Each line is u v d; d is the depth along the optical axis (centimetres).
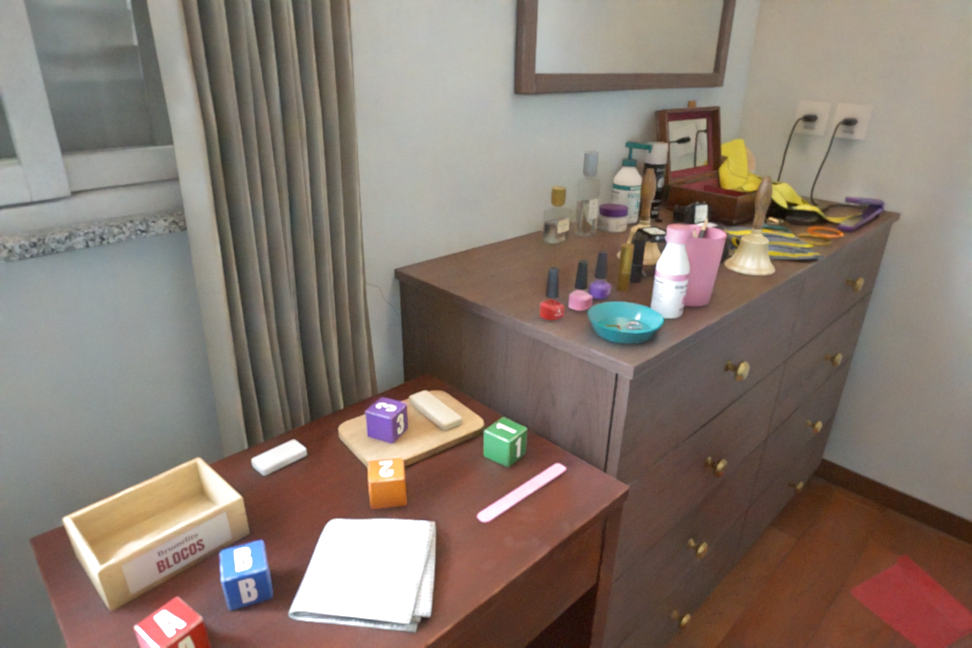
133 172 74.4
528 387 86.6
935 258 148.1
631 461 80.8
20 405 68.9
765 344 105.5
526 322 81.9
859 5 144.5
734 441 110.5
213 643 50.8
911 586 146.3
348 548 59.8
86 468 76.4
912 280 153.2
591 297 85.4
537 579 63.0
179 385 81.8
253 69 66.5
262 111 68.4
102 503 59.3
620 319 82.0
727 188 148.9
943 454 158.8
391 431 74.9
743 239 102.5
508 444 72.2
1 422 68.0
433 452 75.6
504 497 68.5
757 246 101.0
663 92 141.4
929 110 140.5
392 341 106.5
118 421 77.5
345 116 78.1
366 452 74.2
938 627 135.0
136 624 52.3
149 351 77.6
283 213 74.6
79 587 55.7
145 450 81.2
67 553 59.5
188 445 85.4
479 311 88.2
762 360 107.1
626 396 74.1
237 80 66.8
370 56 86.4
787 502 162.1
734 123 171.5
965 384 150.7
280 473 72.0
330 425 81.5
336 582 55.9
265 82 68.7
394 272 101.6
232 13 63.9
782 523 167.1
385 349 106.0
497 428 74.5
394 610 52.8
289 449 74.4
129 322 74.7
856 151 154.2
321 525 64.2
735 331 93.0
